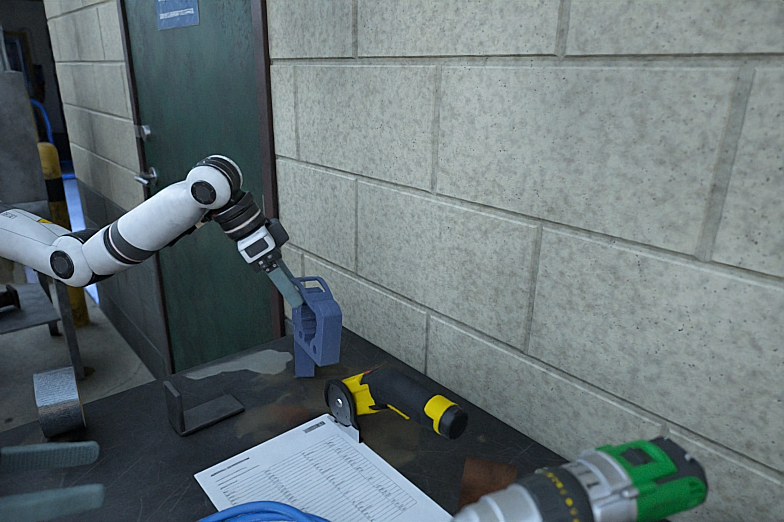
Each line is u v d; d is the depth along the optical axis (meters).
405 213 0.895
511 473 0.610
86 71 2.283
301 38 1.018
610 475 0.389
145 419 0.802
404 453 0.741
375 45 0.864
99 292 3.099
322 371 0.939
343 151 0.992
